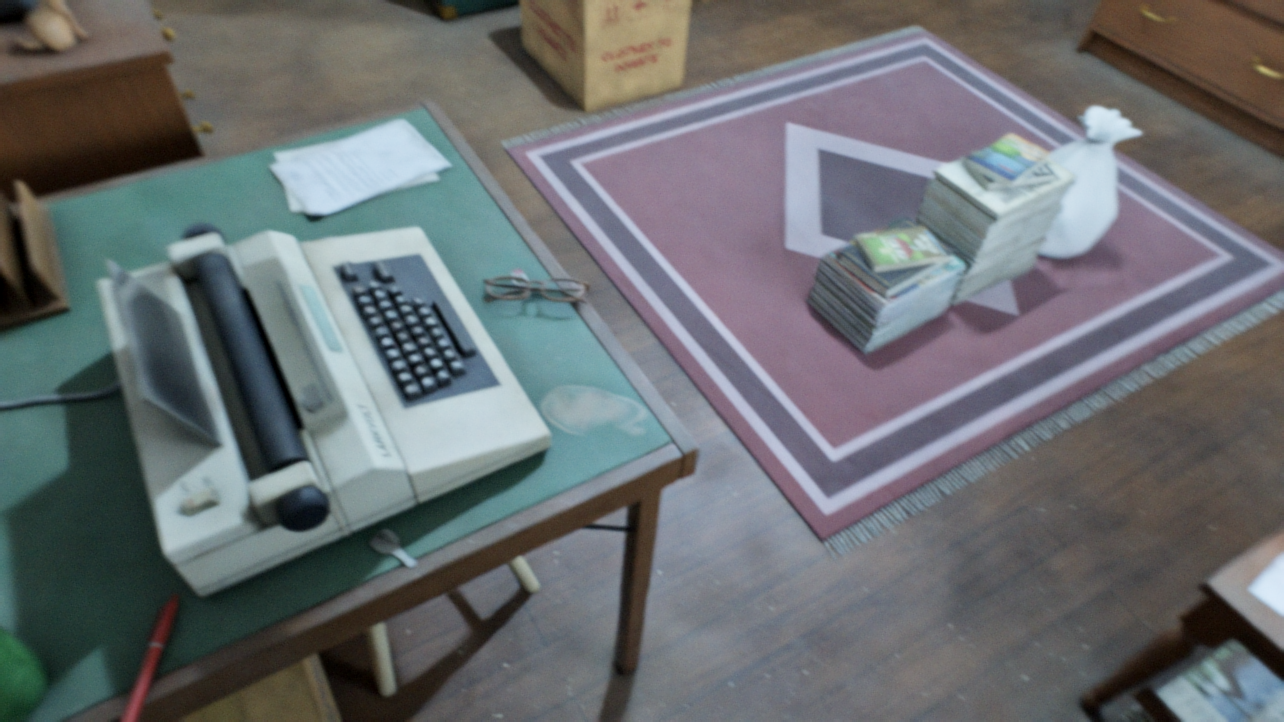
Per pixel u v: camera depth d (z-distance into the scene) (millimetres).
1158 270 2193
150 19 1320
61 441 874
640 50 2512
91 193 1143
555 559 1576
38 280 1014
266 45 2757
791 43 2916
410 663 1433
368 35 2829
